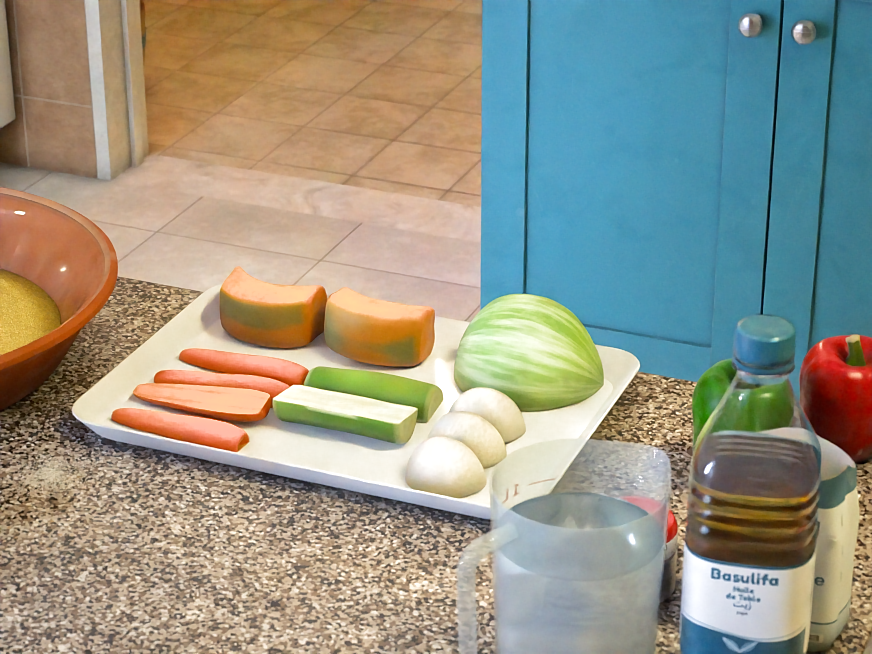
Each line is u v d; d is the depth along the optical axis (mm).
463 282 3920
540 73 3243
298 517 1675
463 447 1700
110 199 4253
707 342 3321
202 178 4344
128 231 4119
